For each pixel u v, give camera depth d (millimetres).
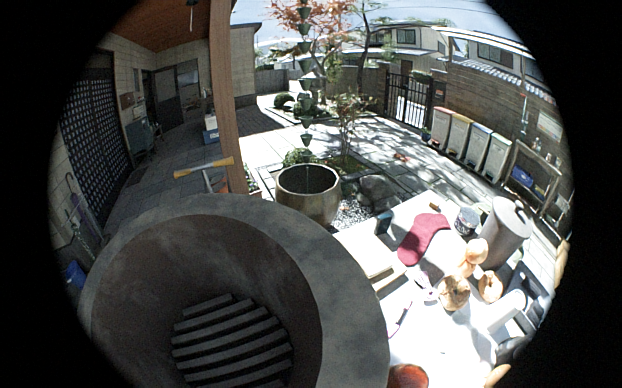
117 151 1860
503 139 1515
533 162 1350
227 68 738
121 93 1704
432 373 165
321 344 83
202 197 186
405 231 456
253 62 4926
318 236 145
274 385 119
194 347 140
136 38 1484
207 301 195
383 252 371
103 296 78
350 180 1868
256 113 4574
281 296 164
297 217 162
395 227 469
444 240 418
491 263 294
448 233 436
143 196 1768
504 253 259
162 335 131
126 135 2095
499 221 270
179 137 3584
